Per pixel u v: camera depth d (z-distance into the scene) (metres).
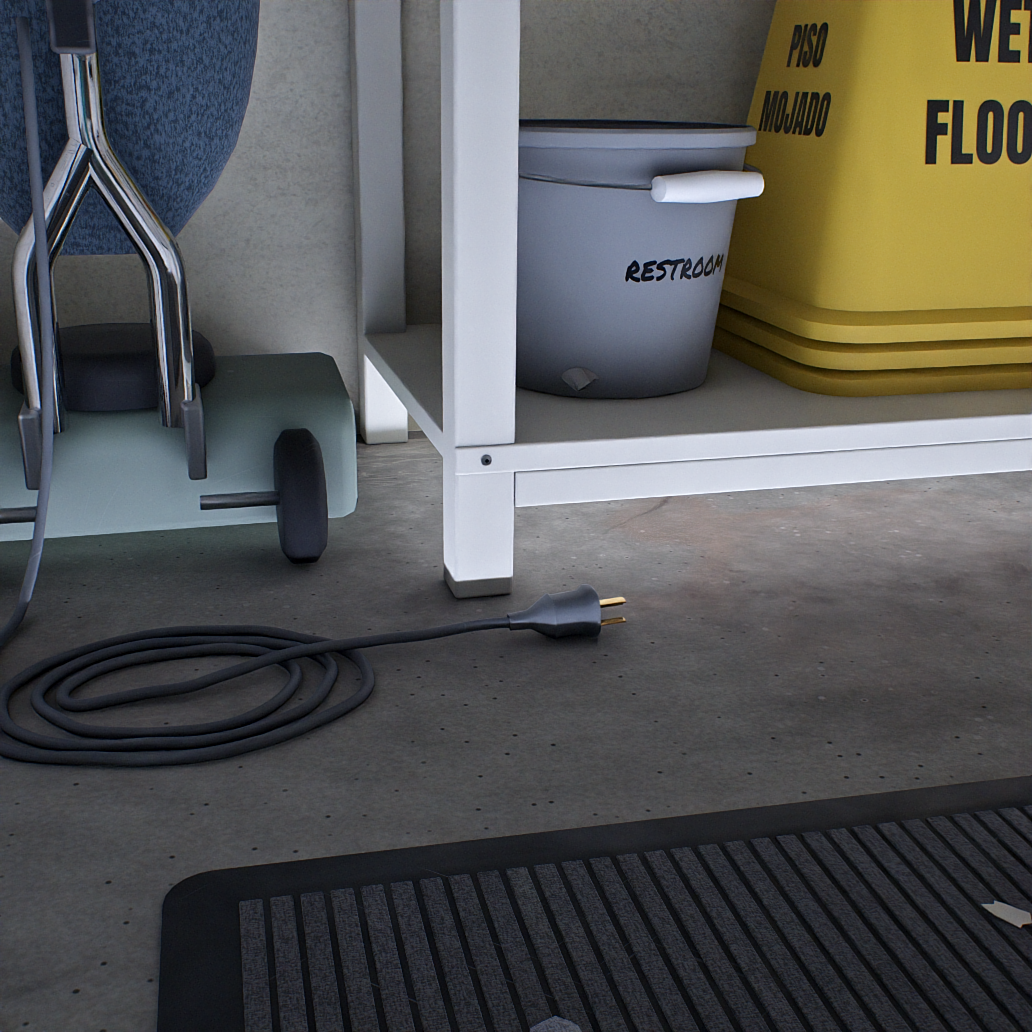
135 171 0.816
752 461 0.837
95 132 0.761
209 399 0.881
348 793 0.593
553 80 1.131
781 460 0.842
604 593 0.827
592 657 0.736
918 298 0.917
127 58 0.792
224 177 1.087
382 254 1.099
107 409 0.854
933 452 0.870
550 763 0.621
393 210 1.090
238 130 0.839
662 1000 0.454
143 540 0.911
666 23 1.141
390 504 0.993
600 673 0.716
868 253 0.904
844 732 0.655
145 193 0.791
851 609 0.807
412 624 0.777
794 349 0.936
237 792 0.593
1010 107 0.909
